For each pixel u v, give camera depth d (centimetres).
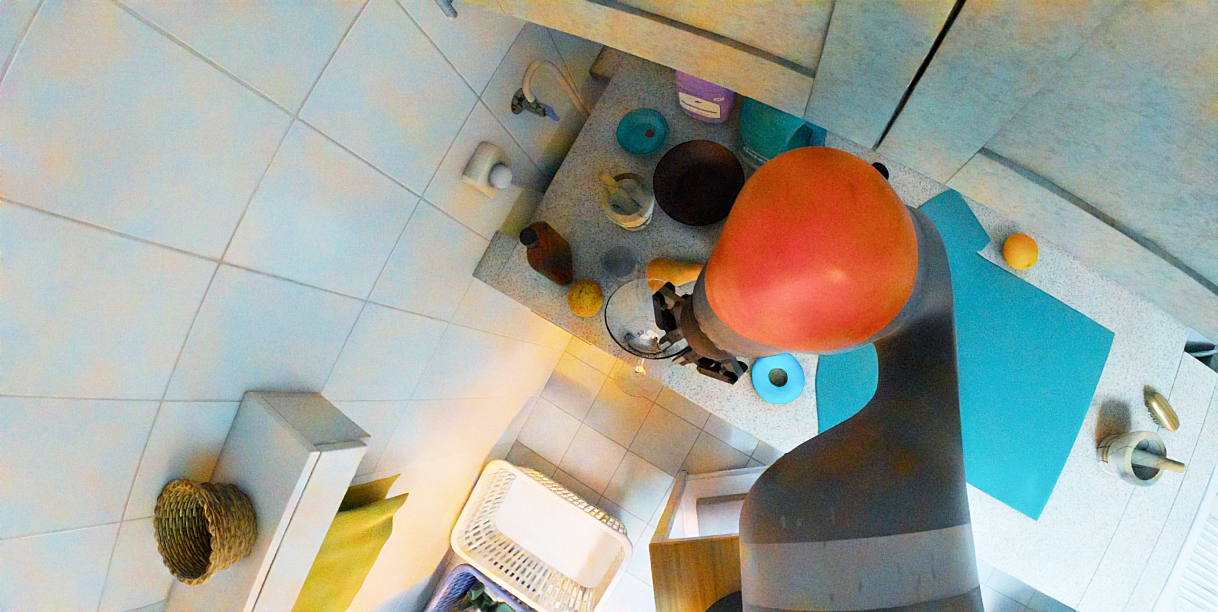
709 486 165.3
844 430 27.8
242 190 55.1
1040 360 80.9
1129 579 69.3
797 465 26.7
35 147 32.9
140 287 48.1
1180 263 29.3
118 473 53.3
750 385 94.6
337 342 83.3
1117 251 33.1
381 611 157.1
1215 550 72.8
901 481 22.7
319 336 78.6
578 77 111.5
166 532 59.8
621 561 161.9
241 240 58.1
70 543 49.0
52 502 45.4
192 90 44.1
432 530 164.9
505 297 133.0
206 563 61.0
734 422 94.3
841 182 26.8
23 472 41.1
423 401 119.7
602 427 192.0
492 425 169.0
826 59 36.0
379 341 93.8
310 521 70.5
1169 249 29.3
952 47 27.5
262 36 48.0
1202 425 69.5
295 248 66.5
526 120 102.2
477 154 92.2
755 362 92.7
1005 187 36.4
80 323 43.0
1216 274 27.2
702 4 38.9
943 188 90.6
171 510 60.9
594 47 110.8
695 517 164.7
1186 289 30.2
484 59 82.0
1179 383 72.2
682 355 59.3
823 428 89.8
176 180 47.0
